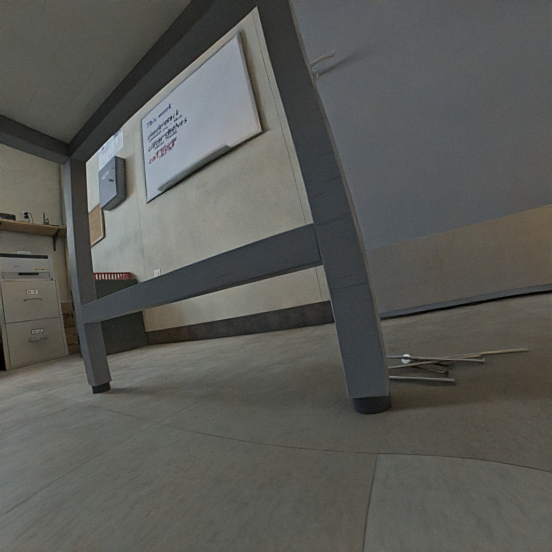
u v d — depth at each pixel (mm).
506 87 608
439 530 114
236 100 1253
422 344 453
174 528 145
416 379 297
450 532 113
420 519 121
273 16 286
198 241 1433
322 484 165
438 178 710
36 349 1723
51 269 1979
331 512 138
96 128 507
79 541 149
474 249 671
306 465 192
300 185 1114
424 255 749
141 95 456
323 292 1088
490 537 109
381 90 772
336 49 838
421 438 187
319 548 117
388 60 751
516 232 613
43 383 783
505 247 628
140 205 1720
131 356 1206
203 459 226
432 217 729
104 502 178
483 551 104
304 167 277
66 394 571
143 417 360
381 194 806
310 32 885
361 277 255
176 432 295
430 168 719
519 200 606
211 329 1409
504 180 620
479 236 661
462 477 140
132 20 363
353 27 801
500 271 637
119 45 392
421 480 145
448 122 679
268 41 291
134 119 1770
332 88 859
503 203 625
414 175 746
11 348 1597
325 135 264
